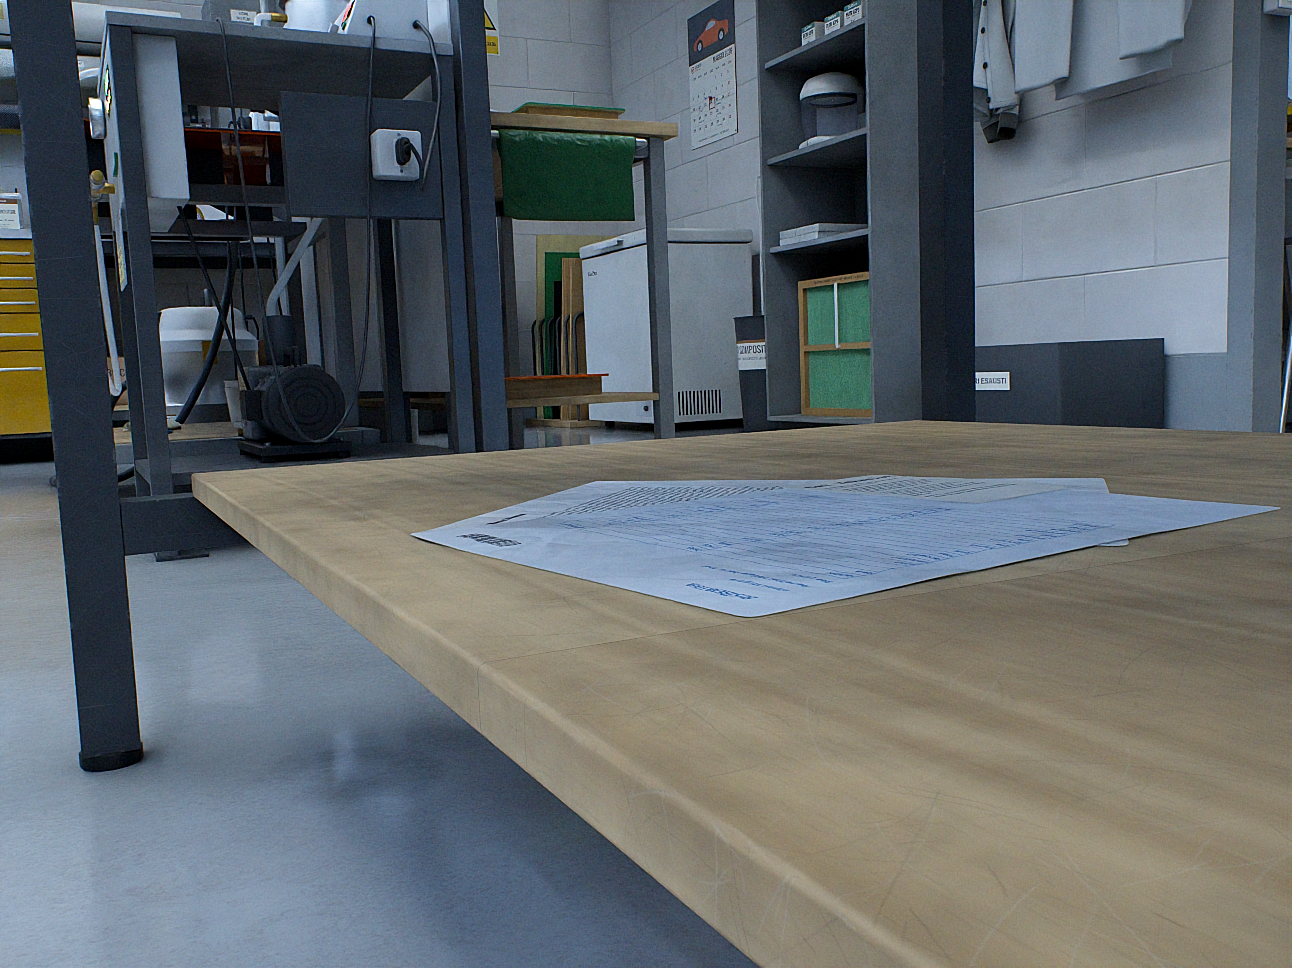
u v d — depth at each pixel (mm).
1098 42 3205
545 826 726
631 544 434
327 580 426
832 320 4143
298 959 575
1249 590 315
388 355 2508
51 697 1084
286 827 744
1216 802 172
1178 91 3163
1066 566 360
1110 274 3410
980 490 549
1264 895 143
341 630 1313
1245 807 169
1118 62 3150
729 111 5201
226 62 1852
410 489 687
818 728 212
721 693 237
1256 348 3026
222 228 3152
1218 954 129
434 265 2280
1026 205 3678
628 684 247
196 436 2520
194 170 2558
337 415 2074
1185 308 3195
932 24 1179
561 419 5797
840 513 494
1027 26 3343
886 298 3759
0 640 1342
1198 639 265
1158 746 196
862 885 149
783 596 329
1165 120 3206
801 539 427
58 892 665
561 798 228
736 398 4985
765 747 203
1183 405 3225
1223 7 3029
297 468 886
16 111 4786
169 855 709
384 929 601
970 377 1216
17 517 2632
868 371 3984
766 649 271
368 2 1998
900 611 306
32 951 598
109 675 866
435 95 2038
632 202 2704
